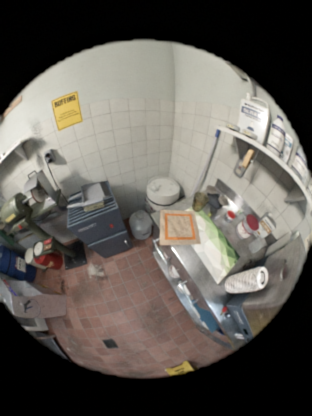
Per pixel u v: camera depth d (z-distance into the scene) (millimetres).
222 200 493
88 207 671
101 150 747
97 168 848
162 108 641
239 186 509
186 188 1101
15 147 222
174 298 833
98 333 502
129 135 754
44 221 807
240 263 319
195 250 405
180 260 387
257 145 167
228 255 361
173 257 460
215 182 708
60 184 748
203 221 501
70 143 568
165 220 520
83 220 609
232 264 327
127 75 317
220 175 635
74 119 449
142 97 515
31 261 710
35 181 385
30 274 720
